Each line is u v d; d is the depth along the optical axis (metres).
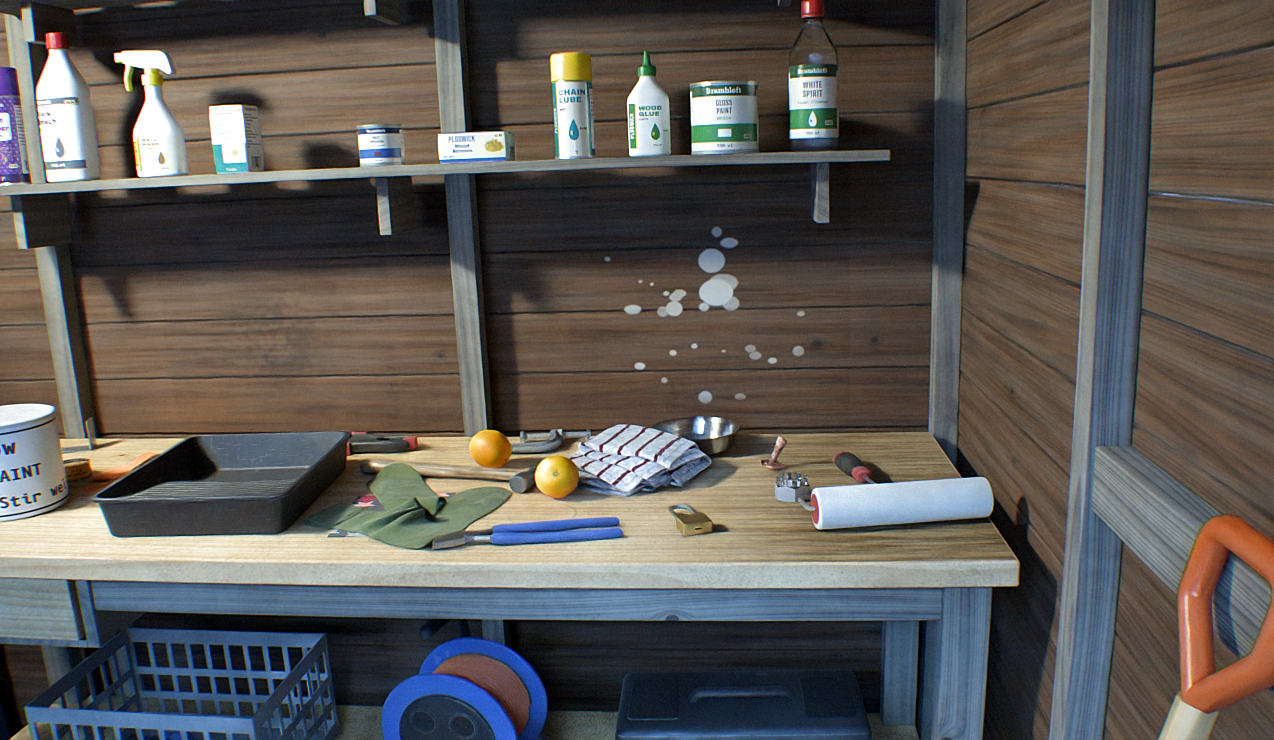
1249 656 0.601
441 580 1.257
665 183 1.764
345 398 1.894
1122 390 0.954
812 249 1.767
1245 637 0.663
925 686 1.891
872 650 1.932
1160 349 0.893
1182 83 0.828
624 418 1.862
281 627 2.016
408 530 1.342
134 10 1.759
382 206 1.631
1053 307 1.210
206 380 1.908
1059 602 1.197
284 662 1.842
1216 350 0.782
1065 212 1.155
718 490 1.498
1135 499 0.865
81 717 1.559
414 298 1.841
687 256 1.786
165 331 1.892
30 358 1.927
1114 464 0.916
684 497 1.472
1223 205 0.764
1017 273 1.369
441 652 1.714
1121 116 0.898
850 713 1.574
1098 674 1.022
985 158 1.531
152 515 1.350
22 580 1.355
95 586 1.362
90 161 1.682
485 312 1.838
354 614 1.339
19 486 1.437
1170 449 0.883
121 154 1.821
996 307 1.489
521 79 1.739
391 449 1.739
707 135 1.565
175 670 1.865
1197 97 0.801
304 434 1.660
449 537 1.303
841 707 1.592
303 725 1.718
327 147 1.790
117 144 1.820
